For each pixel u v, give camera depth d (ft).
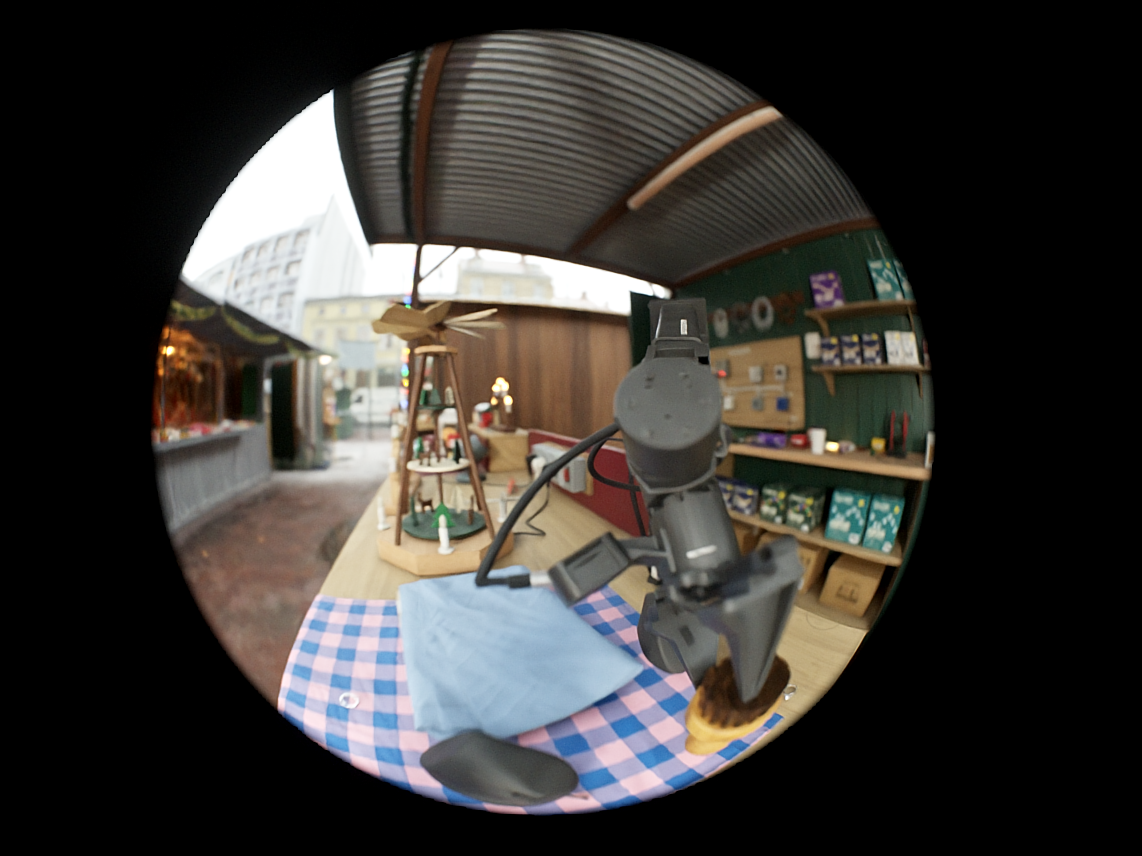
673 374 0.572
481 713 0.577
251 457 11.391
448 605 1.151
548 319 11.217
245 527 6.571
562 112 2.842
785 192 3.215
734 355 6.740
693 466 0.560
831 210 2.819
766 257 5.351
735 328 6.431
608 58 1.494
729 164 3.221
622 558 0.563
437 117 2.754
